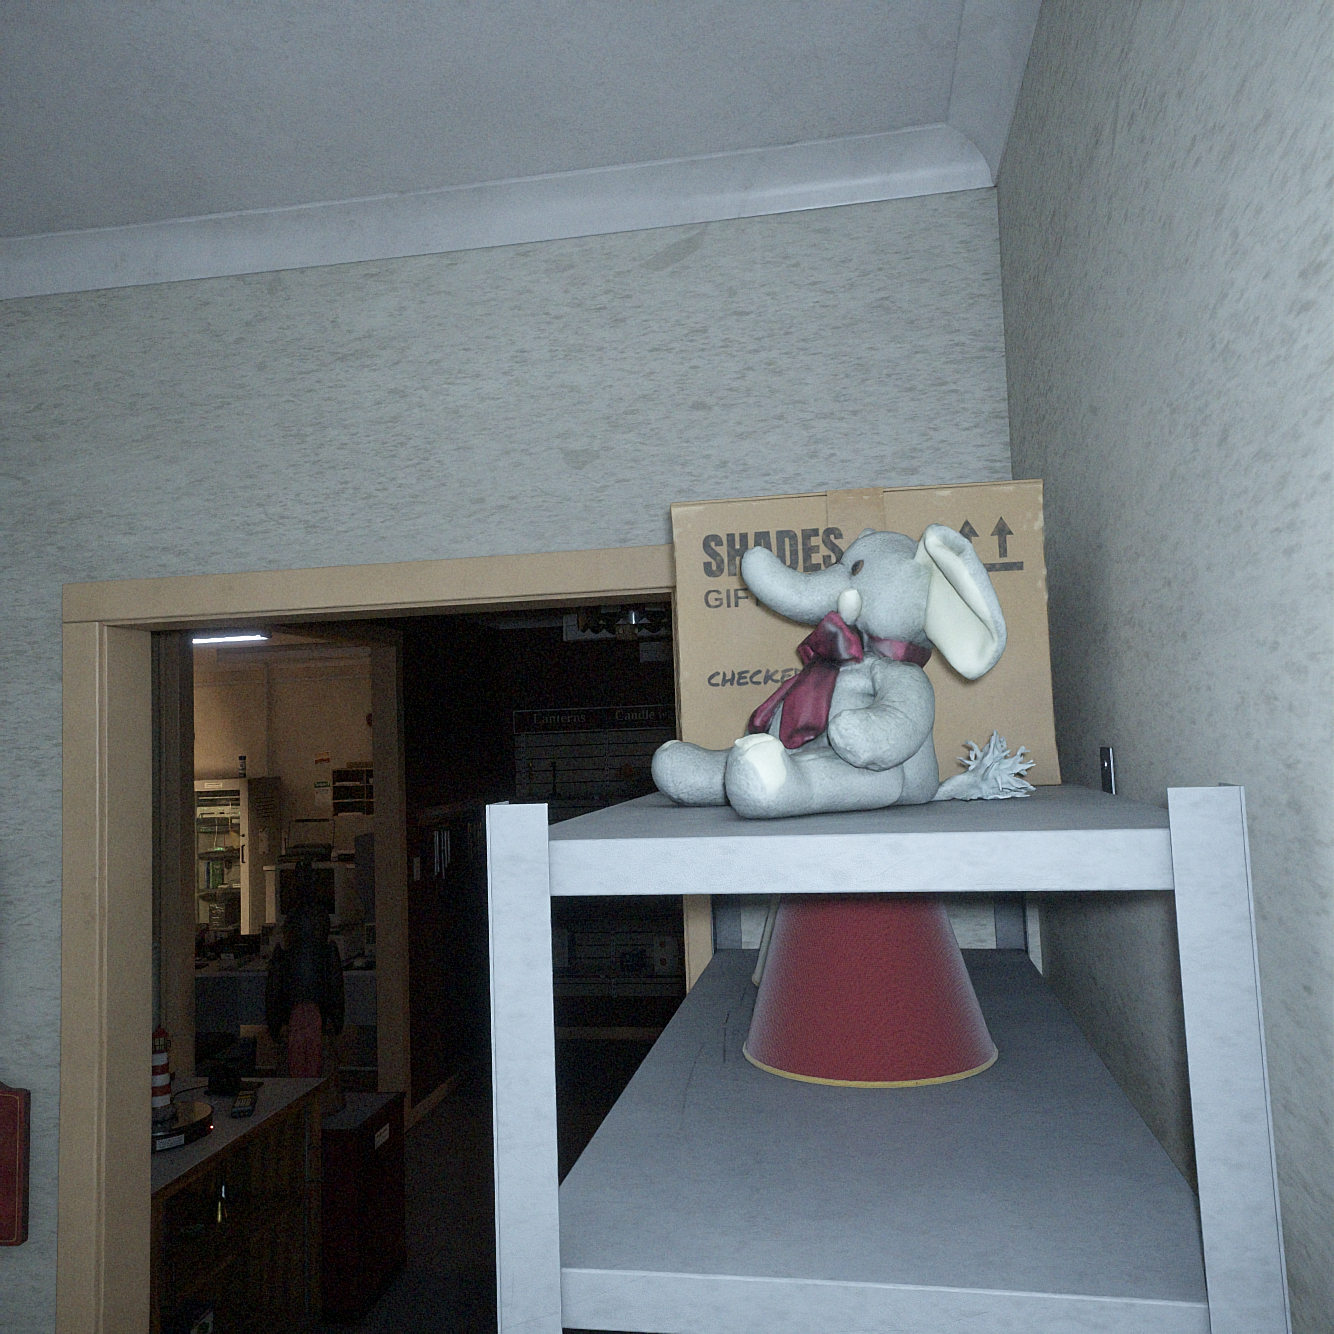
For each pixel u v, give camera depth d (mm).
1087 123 967
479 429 1656
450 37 1282
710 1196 689
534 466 1638
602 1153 765
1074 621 1121
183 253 1739
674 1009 7039
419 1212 4612
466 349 1667
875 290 1566
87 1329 1661
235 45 1286
